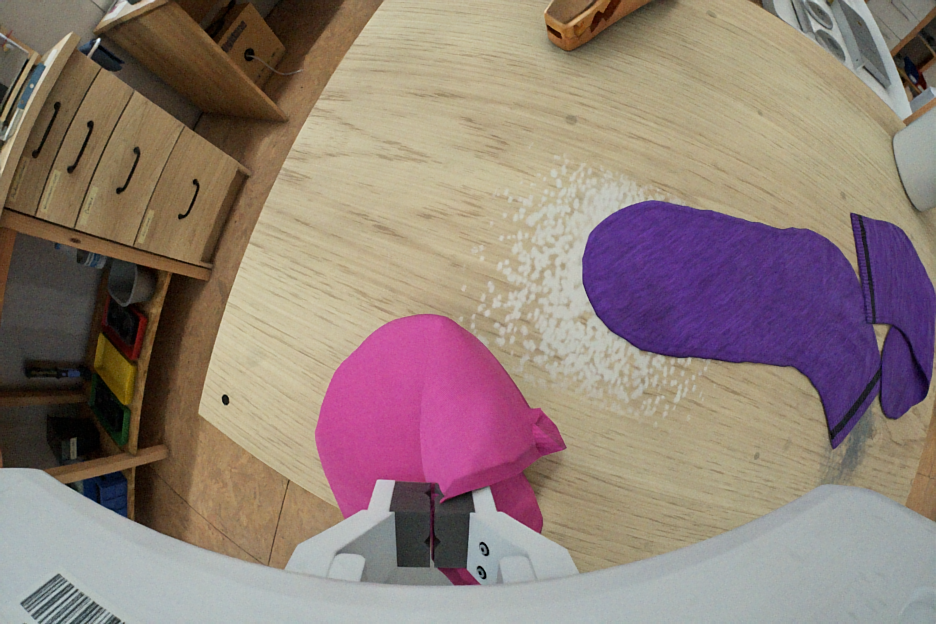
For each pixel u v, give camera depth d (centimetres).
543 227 15.7
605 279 14.7
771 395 12.9
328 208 17.4
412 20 18.6
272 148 121.1
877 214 12.3
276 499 103.2
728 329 13.5
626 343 14.5
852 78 13.3
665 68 15.8
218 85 99.5
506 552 5.9
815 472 11.6
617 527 13.4
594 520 13.6
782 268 13.4
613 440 14.1
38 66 30.3
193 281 119.3
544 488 14.2
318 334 16.6
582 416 14.4
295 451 16.0
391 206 16.9
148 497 112.1
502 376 12.3
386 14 19.0
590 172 15.7
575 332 14.9
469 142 16.8
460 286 15.9
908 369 10.3
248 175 120.7
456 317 15.7
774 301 13.3
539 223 15.8
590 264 14.9
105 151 58.9
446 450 9.2
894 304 11.3
